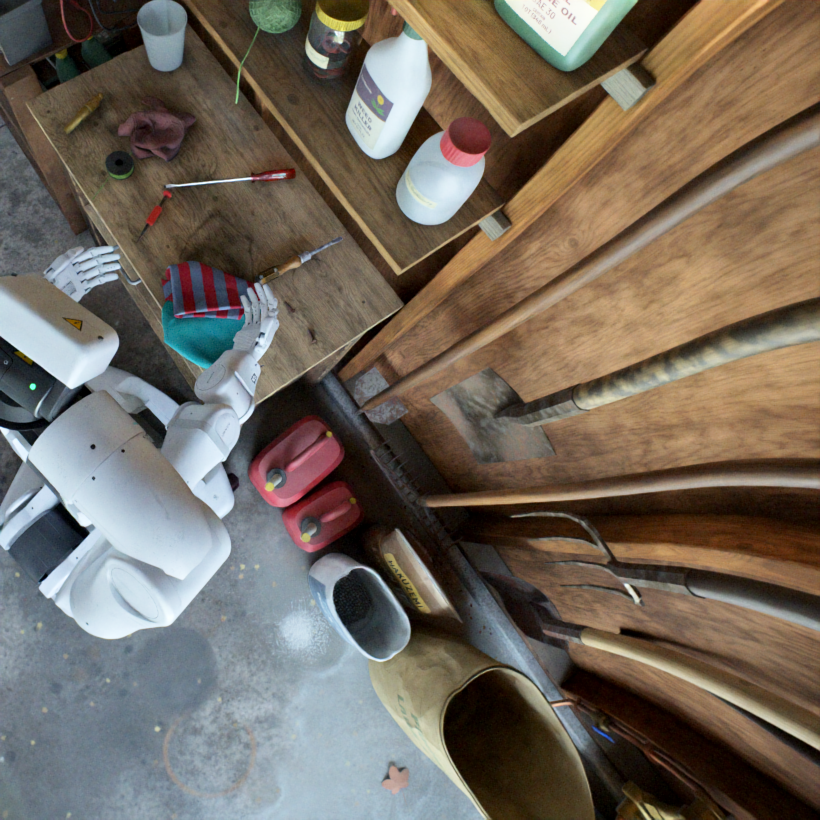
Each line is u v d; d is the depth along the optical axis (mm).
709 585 708
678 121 628
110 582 591
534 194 783
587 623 1501
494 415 1059
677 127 633
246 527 1873
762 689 782
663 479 704
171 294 1221
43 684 1693
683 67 517
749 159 436
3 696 1672
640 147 691
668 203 519
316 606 1818
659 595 1142
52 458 551
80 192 1604
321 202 1315
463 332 1294
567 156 700
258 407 1991
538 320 1053
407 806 1653
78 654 1729
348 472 1947
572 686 1653
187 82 1386
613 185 760
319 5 759
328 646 1785
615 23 457
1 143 2226
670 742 1338
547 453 966
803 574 726
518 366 1184
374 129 789
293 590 1827
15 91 1400
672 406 864
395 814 1645
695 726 1325
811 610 623
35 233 2126
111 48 1766
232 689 1730
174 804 1616
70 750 1641
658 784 1644
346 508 1691
